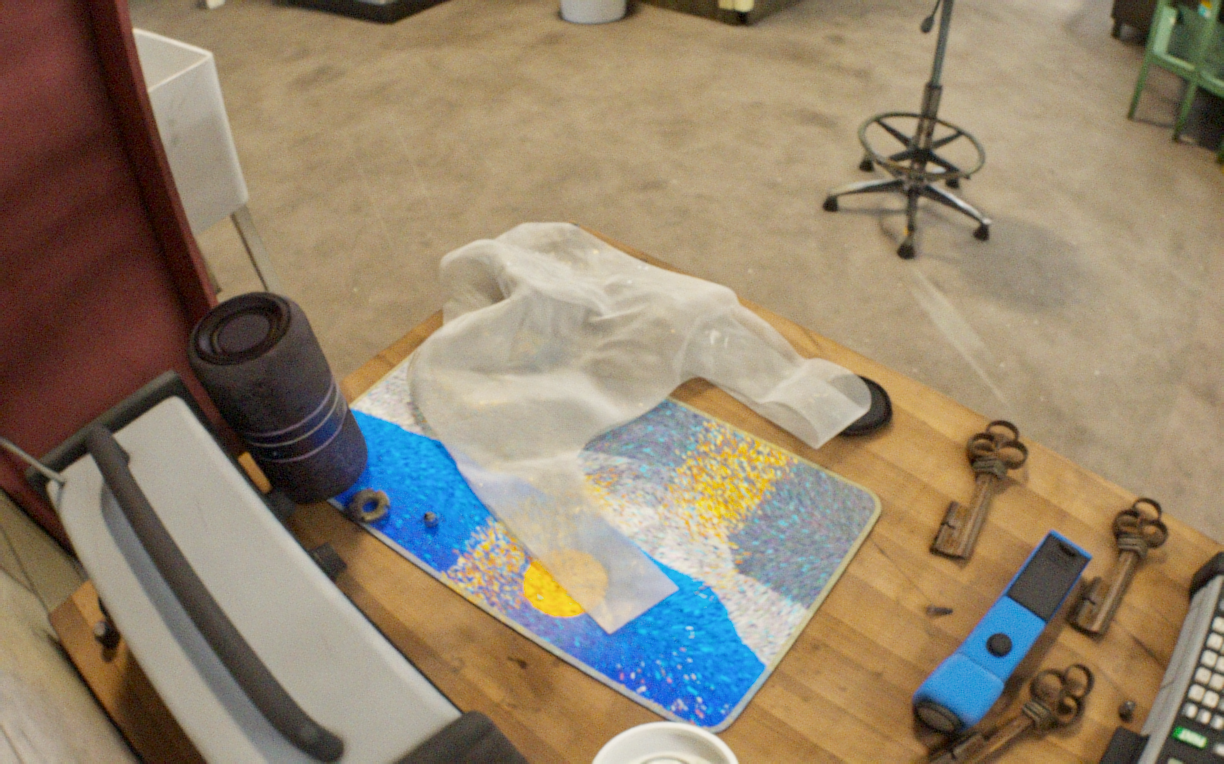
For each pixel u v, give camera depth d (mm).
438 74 2820
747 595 487
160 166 688
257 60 3120
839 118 2480
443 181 2301
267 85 2910
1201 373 1654
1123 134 2463
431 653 468
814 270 1959
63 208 709
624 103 2576
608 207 2168
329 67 2966
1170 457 1491
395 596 497
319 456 505
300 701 303
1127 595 456
